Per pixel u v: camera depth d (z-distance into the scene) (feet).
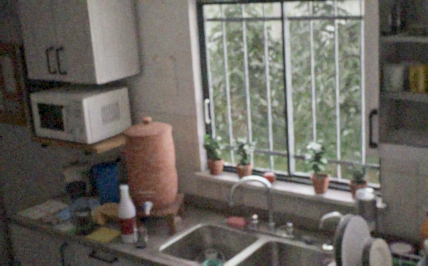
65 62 10.569
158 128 9.715
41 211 11.276
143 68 10.982
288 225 9.330
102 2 10.110
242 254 9.012
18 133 13.828
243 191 10.282
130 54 10.752
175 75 10.555
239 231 9.816
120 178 12.090
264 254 9.376
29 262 11.368
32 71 11.189
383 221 8.853
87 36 10.071
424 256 7.600
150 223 10.405
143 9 10.631
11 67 13.296
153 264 9.067
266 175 9.864
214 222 10.226
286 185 9.792
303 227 9.673
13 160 14.220
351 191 8.962
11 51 13.156
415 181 8.402
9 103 13.677
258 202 10.147
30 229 11.070
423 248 7.642
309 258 9.095
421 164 8.291
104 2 10.146
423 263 7.583
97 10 10.039
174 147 10.992
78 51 10.296
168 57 10.550
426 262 7.670
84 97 10.441
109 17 10.268
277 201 9.907
